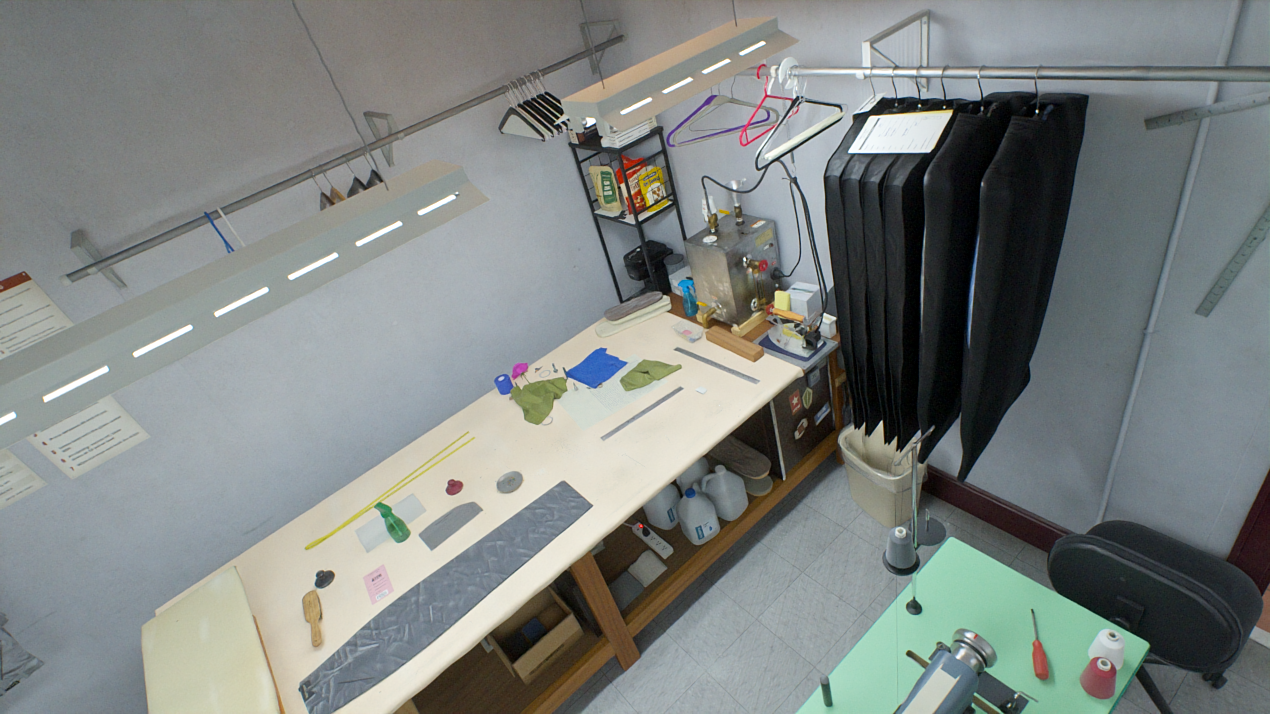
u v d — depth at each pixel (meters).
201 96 2.250
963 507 2.865
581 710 2.599
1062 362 2.125
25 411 0.967
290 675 2.014
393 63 2.589
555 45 2.982
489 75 2.842
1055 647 1.634
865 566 2.784
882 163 1.624
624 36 2.836
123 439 2.449
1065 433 2.266
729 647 2.651
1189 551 1.984
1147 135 1.606
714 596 2.854
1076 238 1.873
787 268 2.914
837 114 2.103
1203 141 1.516
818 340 2.634
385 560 2.303
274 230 2.529
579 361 3.001
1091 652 1.573
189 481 2.646
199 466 2.651
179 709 1.805
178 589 2.764
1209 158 1.537
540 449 2.572
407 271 2.912
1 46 1.921
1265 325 1.635
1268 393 1.714
